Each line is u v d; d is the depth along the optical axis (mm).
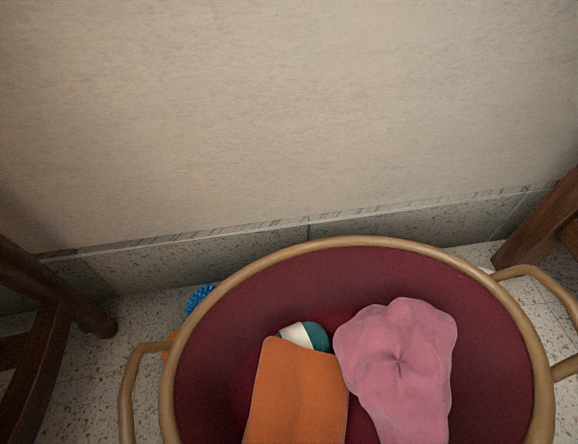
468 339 505
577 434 532
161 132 387
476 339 490
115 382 574
